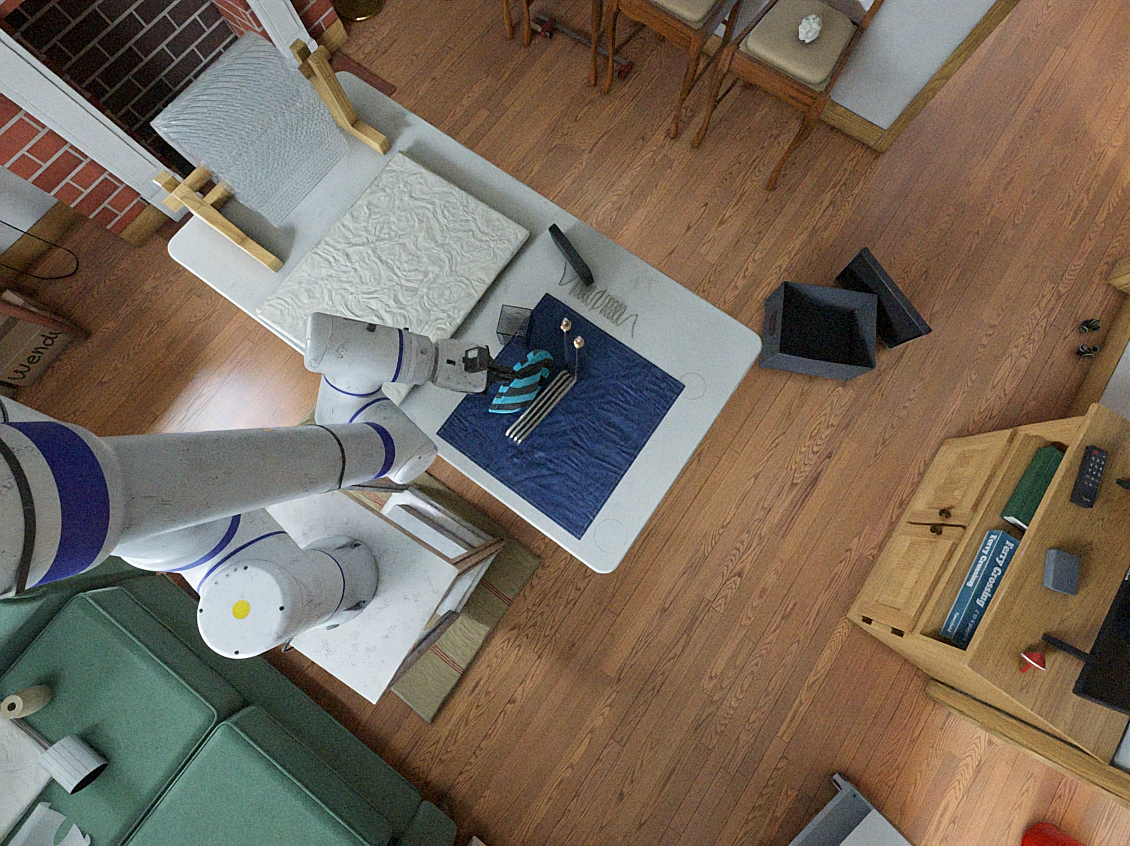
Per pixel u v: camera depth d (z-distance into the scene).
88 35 1.668
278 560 0.743
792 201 2.031
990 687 1.222
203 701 1.244
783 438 1.824
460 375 0.811
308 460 0.528
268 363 1.876
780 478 1.793
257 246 1.123
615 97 2.134
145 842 1.172
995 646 1.154
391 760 1.596
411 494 1.617
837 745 1.611
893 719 1.628
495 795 1.577
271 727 1.302
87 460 0.320
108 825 1.179
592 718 1.625
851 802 1.476
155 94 1.925
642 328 1.125
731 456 1.809
